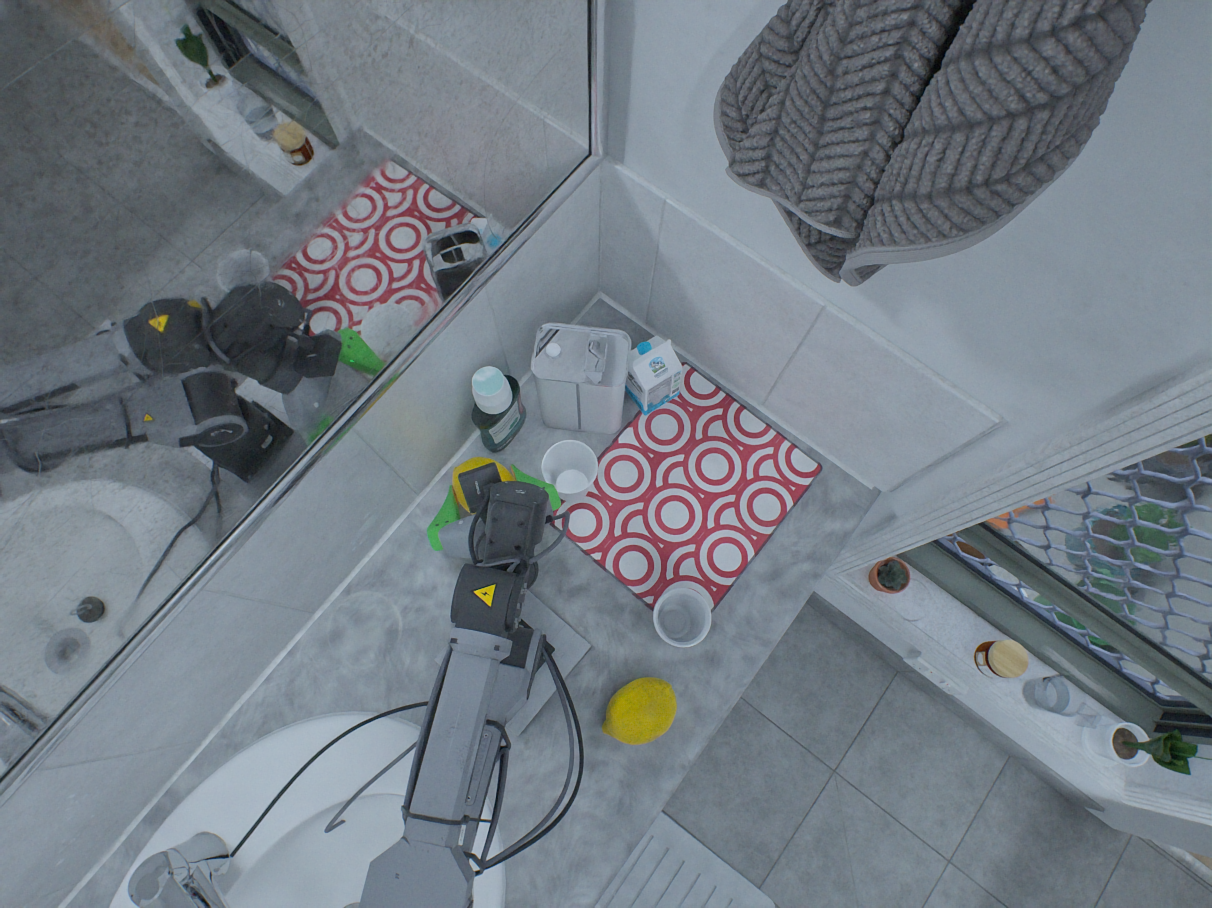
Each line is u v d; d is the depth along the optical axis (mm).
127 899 837
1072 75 349
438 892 566
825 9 447
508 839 876
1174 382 541
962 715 1616
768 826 1580
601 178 833
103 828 814
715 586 964
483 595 642
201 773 892
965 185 399
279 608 842
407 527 985
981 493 826
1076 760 1341
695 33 590
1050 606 1322
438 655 929
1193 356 524
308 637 941
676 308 971
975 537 1152
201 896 773
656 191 792
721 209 753
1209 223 443
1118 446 627
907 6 384
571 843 875
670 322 1016
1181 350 527
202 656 755
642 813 886
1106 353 574
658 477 1006
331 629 945
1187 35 374
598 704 922
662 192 790
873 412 856
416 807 587
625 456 1015
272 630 865
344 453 737
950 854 1568
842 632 1702
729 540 982
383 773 876
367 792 877
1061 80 352
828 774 1612
